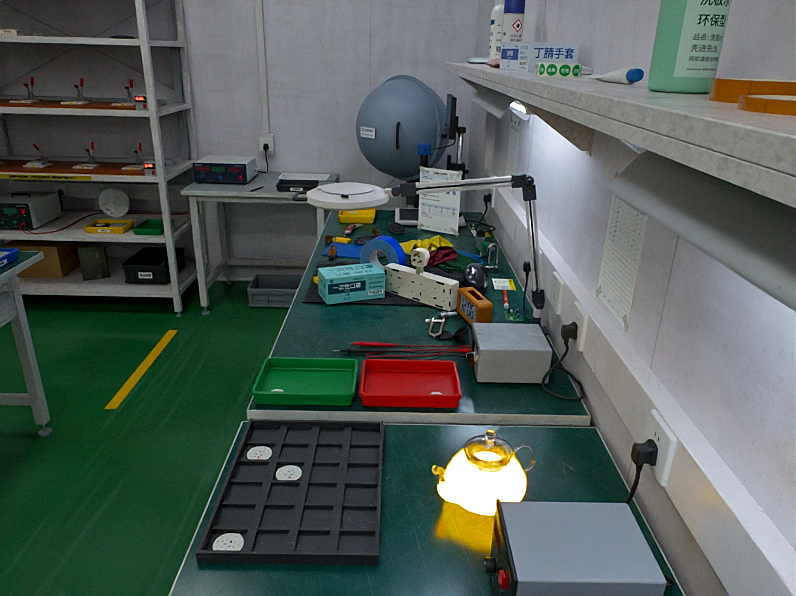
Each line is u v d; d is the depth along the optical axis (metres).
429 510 1.025
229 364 3.008
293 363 1.443
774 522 0.711
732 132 0.372
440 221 2.571
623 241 1.193
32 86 3.280
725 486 0.769
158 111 3.125
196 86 3.622
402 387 1.382
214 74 3.598
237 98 3.651
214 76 3.602
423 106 3.087
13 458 2.286
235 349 3.159
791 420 0.684
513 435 1.234
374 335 1.651
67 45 3.530
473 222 2.787
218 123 3.706
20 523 1.979
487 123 2.753
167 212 3.285
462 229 2.671
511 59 1.512
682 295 0.948
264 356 3.096
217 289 3.934
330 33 3.517
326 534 0.964
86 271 3.593
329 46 3.544
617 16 1.255
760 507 0.735
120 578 1.786
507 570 0.763
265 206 3.906
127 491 2.134
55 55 3.550
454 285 1.788
